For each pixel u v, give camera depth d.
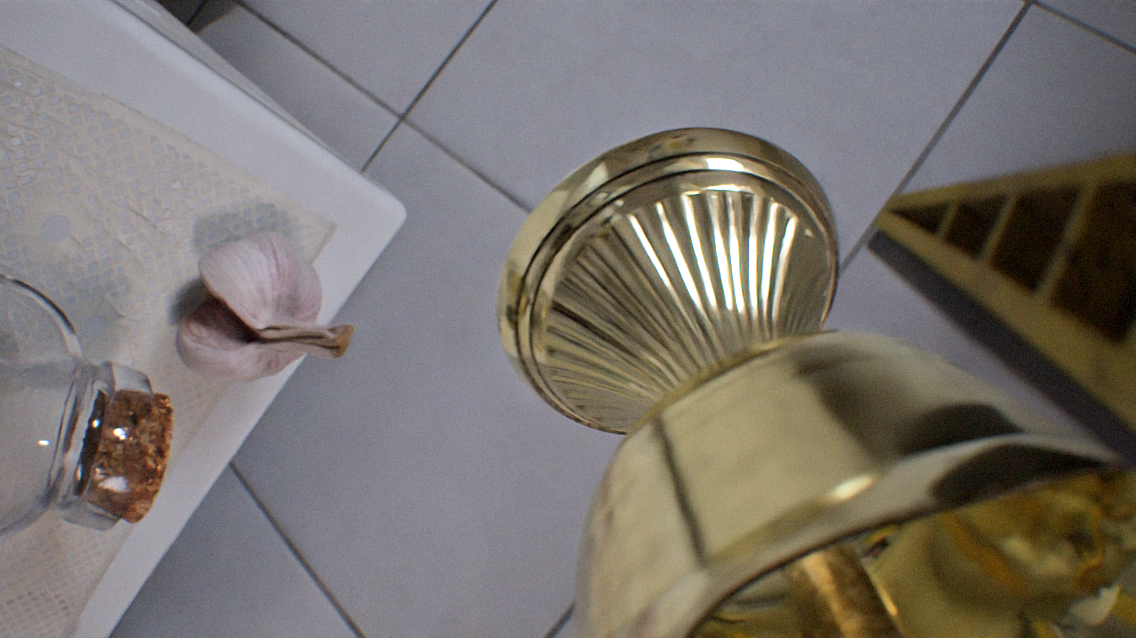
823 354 0.082
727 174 0.116
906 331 0.351
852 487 0.062
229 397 0.386
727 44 0.430
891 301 0.357
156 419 0.281
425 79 0.513
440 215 0.476
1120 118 0.333
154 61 0.286
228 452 0.402
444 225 0.473
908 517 0.055
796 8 0.419
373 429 0.453
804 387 0.077
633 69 0.450
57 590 0.372
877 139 0.381
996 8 0.372
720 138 0.117
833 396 0.075
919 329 0.349
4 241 0.280
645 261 0.114
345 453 0.457
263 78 0.584
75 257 0.302
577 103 0.459
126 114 0.288
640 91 0.444
